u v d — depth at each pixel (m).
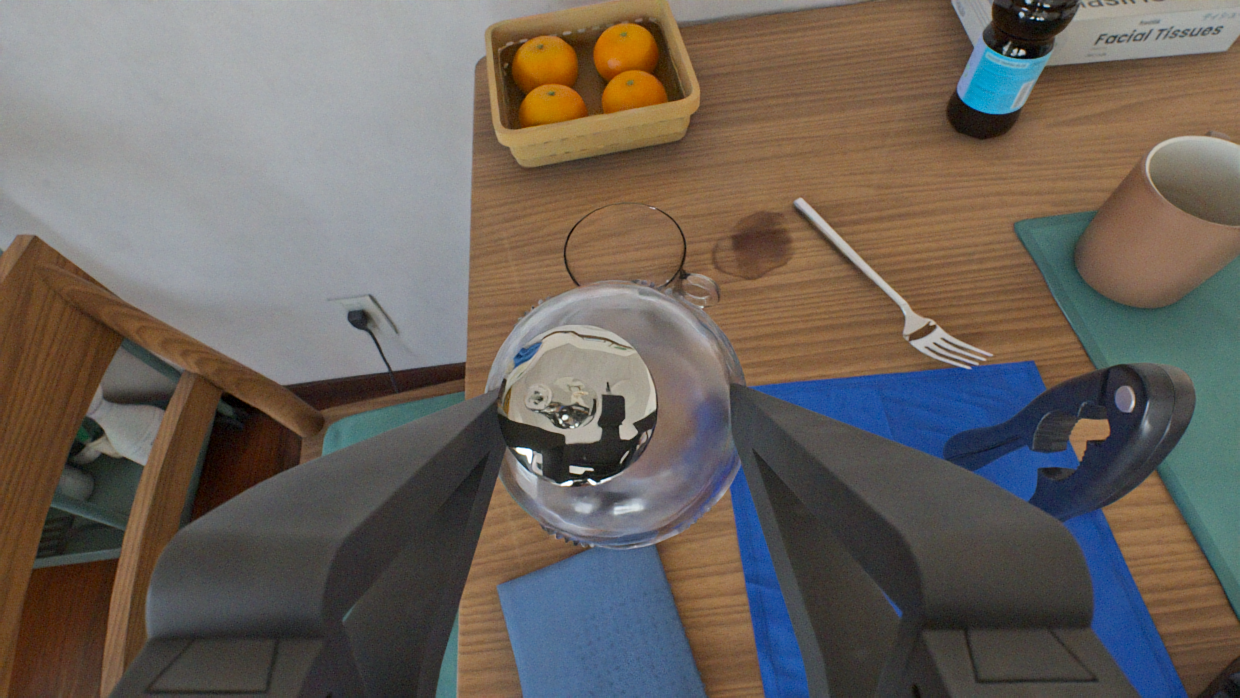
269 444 1.248
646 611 0.375
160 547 0.563
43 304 0.501
